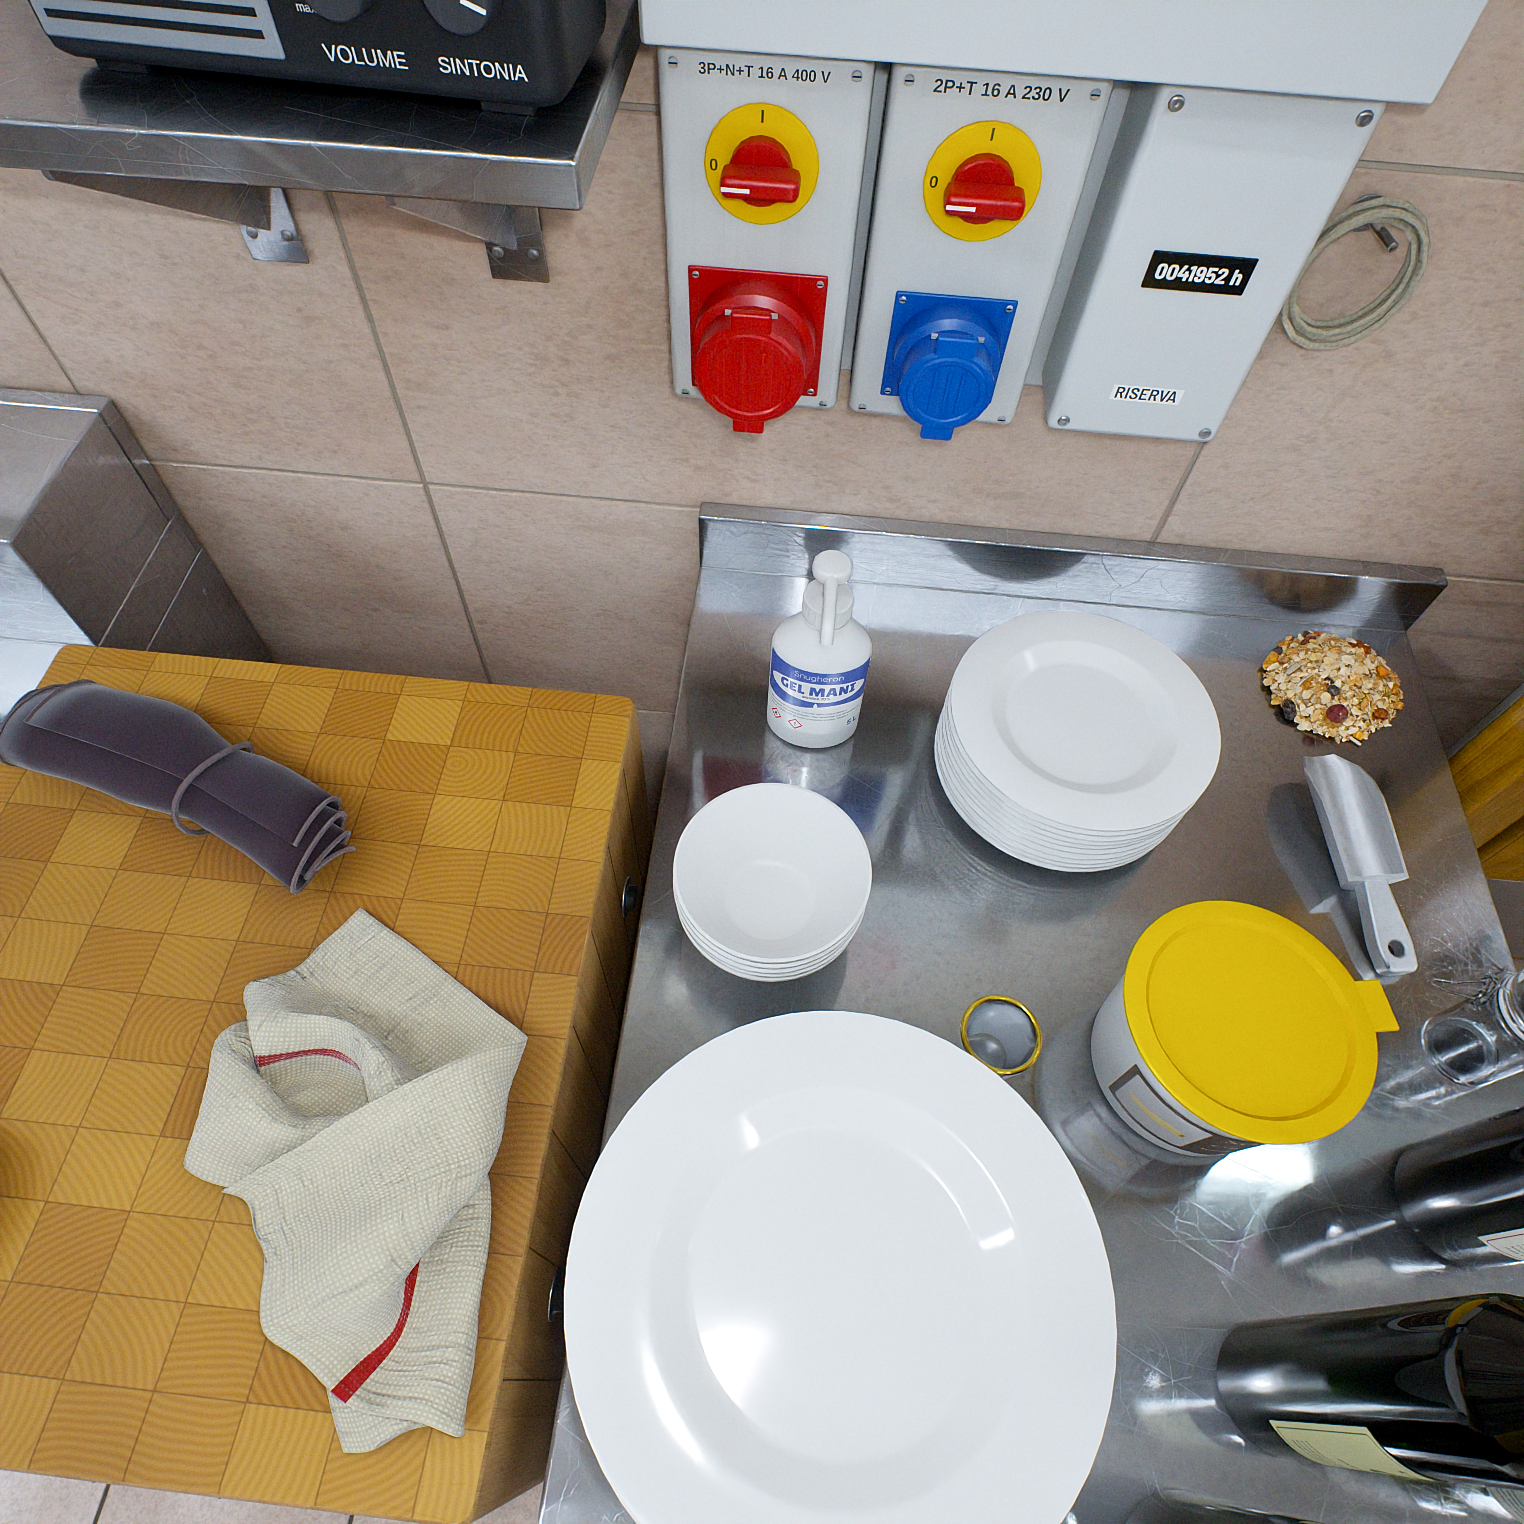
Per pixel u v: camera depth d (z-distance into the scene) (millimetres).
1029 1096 635
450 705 725
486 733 713
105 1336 509
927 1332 468
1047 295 575
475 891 648
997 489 790
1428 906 714
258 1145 528
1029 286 570
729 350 574
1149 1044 551
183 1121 568
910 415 602
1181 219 530
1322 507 773
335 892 646
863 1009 663
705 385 594
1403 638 848
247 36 411
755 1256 483
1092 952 689
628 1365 446
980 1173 495
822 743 763
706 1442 433
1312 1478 531
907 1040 527
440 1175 509
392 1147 519
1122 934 696
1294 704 795
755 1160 507
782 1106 513
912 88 489
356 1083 576
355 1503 475
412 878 652
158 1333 511
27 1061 583
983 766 673
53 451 756
